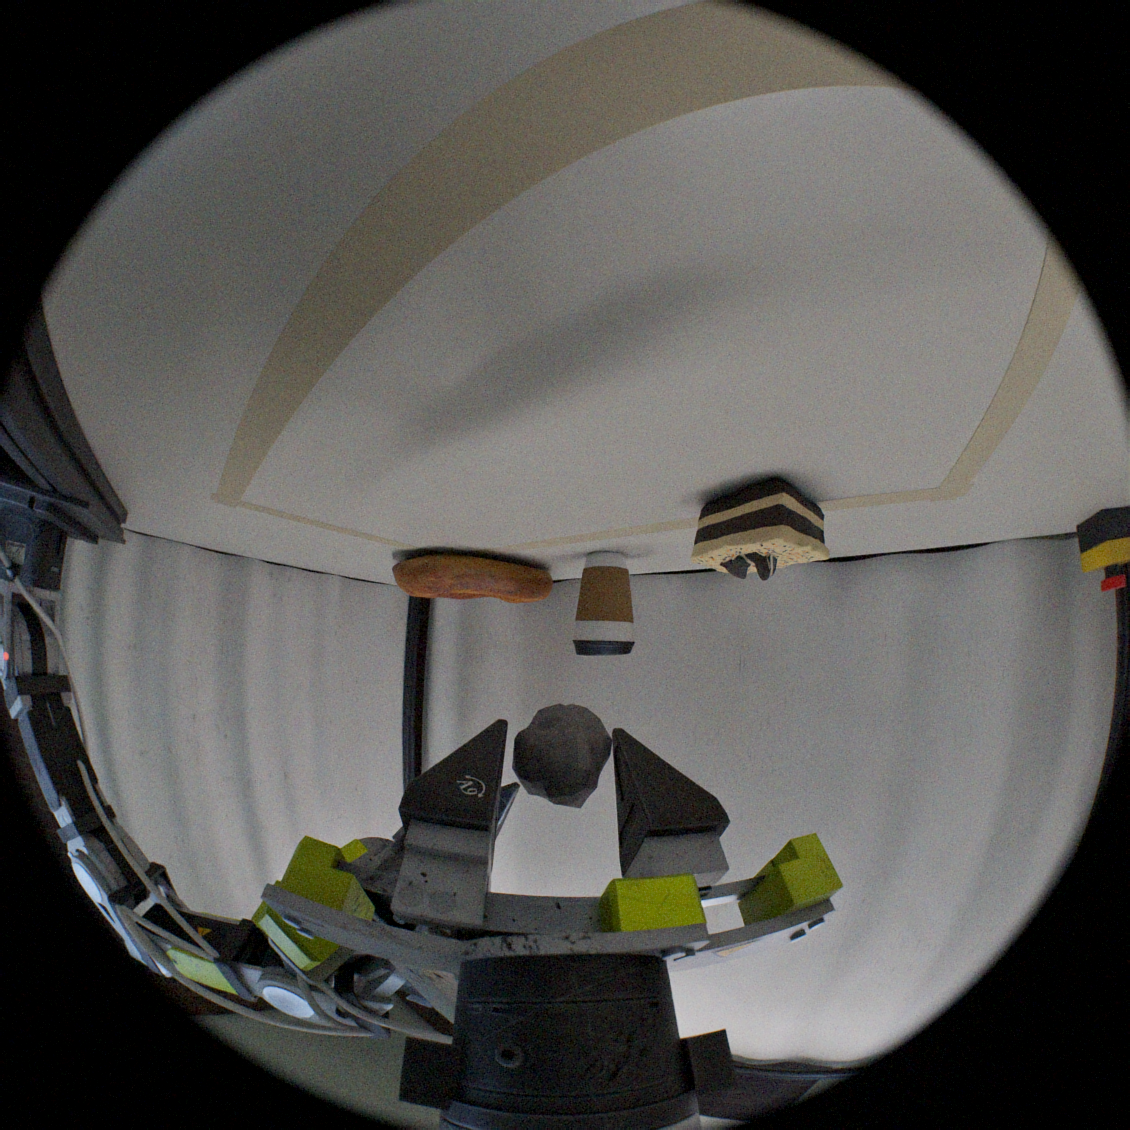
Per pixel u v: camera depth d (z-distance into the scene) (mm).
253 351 100
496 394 144
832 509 237
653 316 99
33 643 86
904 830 266
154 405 111
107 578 318
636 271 83
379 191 54
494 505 277
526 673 670
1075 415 54
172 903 110
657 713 496
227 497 250
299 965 64
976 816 195
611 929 61
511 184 57
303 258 68
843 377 108
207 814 393
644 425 162
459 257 78
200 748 426
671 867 80
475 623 729
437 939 59
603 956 53
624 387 136
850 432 141
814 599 399
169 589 423
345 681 712
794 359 106
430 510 292
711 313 94
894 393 107
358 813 667
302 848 76
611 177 55
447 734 751
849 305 76
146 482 199
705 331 102
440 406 151
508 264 82
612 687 531
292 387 126
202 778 410
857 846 288
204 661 477
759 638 428
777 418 143
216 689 492
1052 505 137
